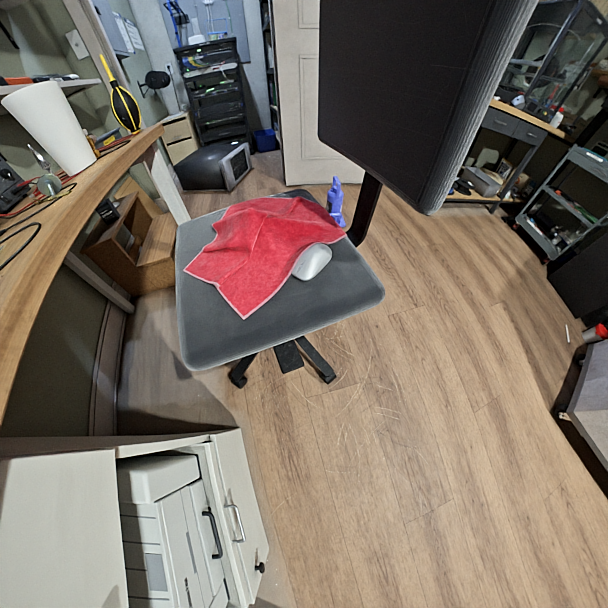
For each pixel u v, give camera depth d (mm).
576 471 391
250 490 477
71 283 584
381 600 302
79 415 481
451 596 273
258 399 722
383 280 985
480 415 619
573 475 386
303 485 555
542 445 490
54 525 62
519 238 1210
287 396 727
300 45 634
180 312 379
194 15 872
